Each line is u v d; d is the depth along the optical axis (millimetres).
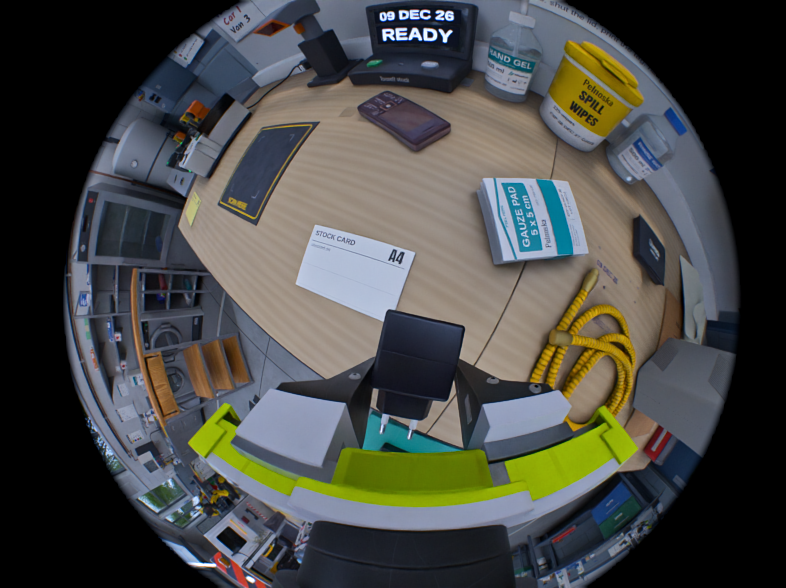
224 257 244
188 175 317
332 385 79
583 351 159
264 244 223
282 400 61
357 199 198
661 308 119
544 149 156
